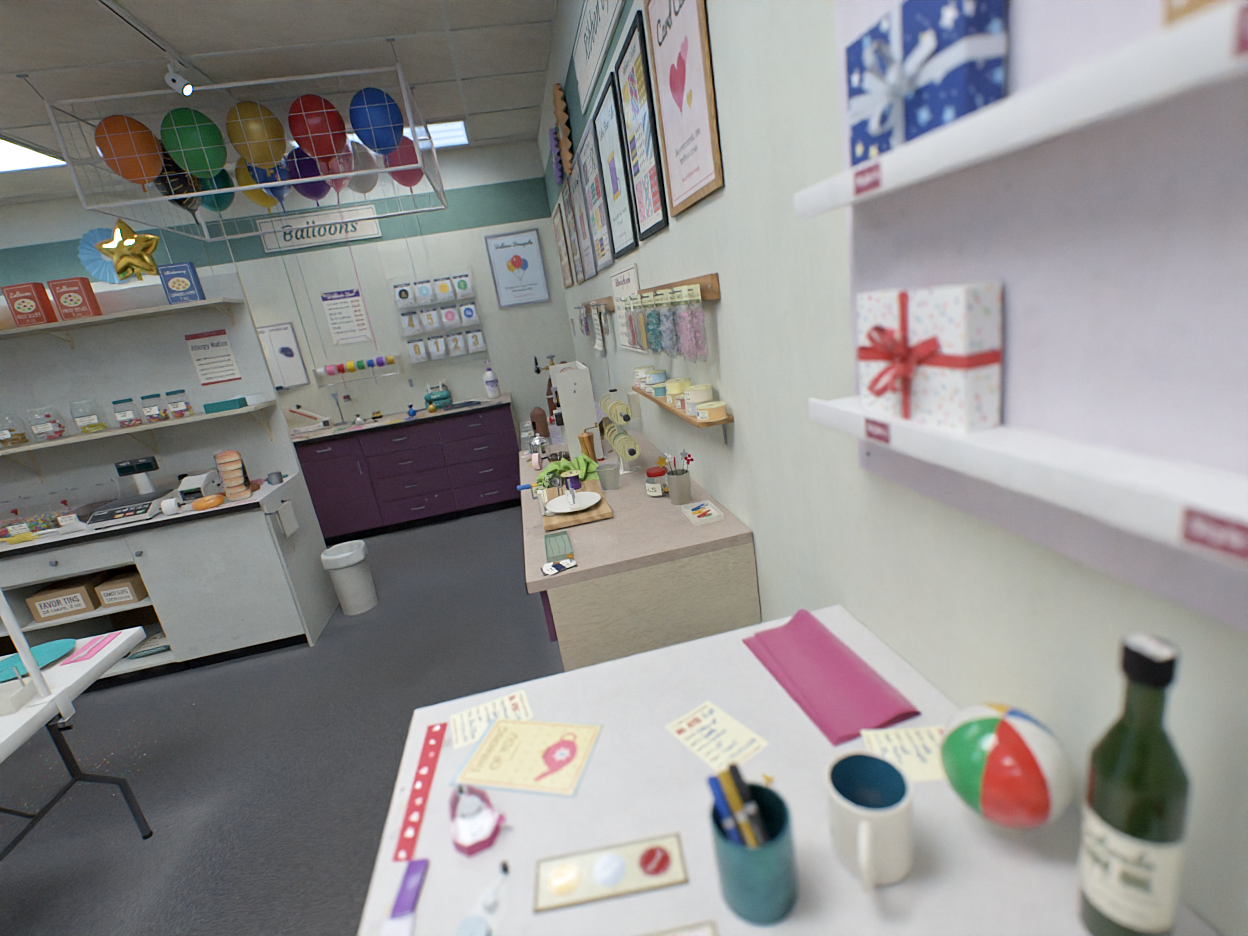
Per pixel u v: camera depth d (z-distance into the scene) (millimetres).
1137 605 528
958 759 606
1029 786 564
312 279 4769
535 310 5142
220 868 1862
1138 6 424
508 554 3983
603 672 1016
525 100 3925
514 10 2759
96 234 4420
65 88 2794
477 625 3108
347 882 1740
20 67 2556
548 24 2945
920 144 542
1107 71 373
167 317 3152
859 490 959
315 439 4457
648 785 765
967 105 533
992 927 544
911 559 855
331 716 2541
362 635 3204
